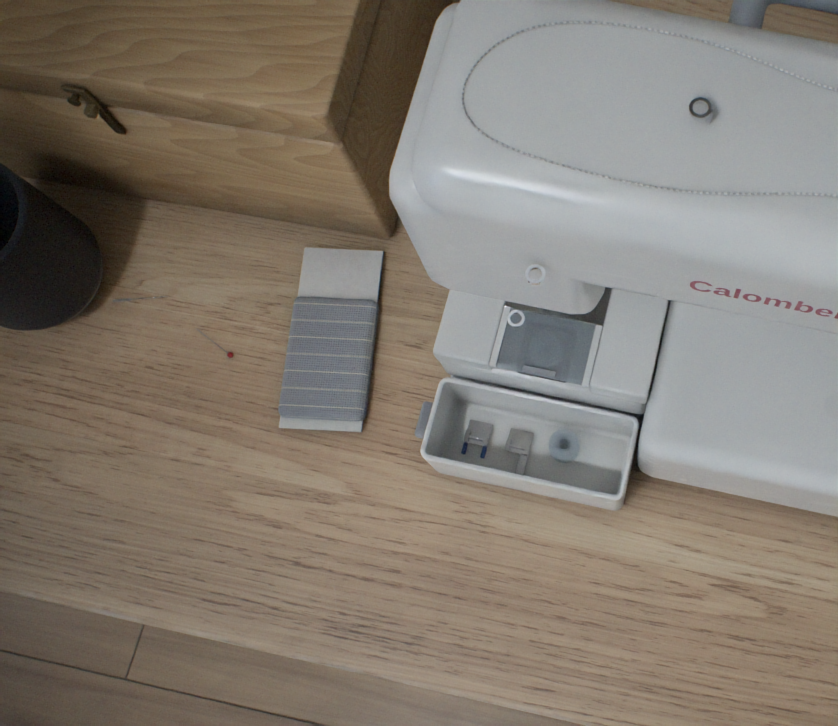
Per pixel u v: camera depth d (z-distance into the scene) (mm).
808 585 589
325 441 612
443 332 541
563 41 359
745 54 357
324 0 513
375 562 592
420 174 354
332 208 612
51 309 594
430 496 603
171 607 585
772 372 535
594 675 575
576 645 580
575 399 570
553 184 347
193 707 1277
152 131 550
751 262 351
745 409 530
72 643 1297
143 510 600
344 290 631
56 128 570
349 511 600
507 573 591
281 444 611
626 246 358
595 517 600
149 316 633
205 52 505
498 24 361
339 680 1286
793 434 526
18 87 527
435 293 637
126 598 586
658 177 345
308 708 1277
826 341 540
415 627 582
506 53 358
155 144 566
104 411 616
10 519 599
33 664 1290
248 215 652
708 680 575
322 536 596
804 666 577
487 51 357
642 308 545
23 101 542
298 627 582
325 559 593
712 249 349
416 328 631
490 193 350
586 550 594
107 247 645
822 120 351
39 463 608
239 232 648
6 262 541
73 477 605
